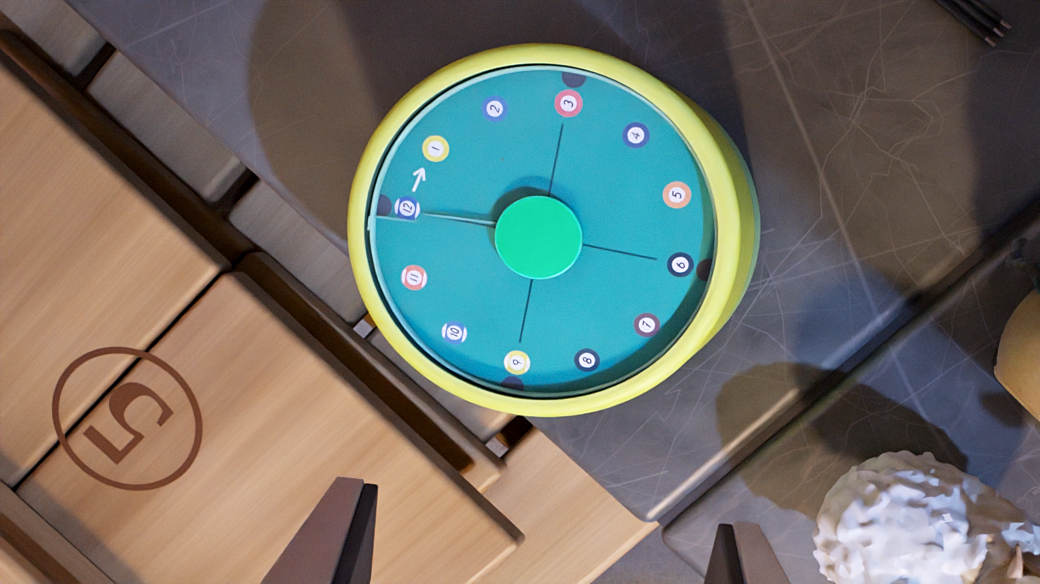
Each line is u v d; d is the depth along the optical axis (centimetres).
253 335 43.6
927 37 33.8
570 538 50.4
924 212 35.1
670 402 37.9
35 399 45.8
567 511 50.1
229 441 45.0
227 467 45.3
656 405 38.0
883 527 33.0
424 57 36.2
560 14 35.2
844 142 34.9
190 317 43.8
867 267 35.8
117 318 44.3
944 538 32.9
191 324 43.9
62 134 42.7
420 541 44.9
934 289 36.0
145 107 48.2
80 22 47.6
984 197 34.8
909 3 33.6
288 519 45.5
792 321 36.6
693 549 39.2
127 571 47.2
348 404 43.8
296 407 44.2
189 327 44.0
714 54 34.8
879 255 35.7
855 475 33.8
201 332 43.9
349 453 44.3
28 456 46.6
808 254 36.0
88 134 43.4
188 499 45.9
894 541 33.0
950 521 32.9
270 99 37.3
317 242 48.6
